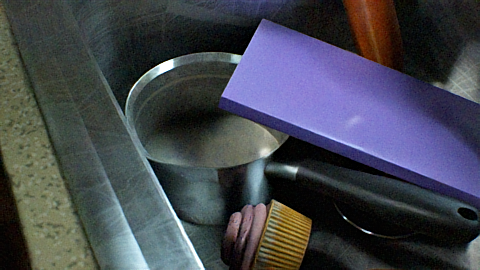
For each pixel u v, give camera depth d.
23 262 1.314
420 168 0.435
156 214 0.272
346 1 0.574
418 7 0.619
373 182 0.411
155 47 0.543
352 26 0.587
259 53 0.510
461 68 0.587
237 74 0.467
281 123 0.433
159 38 0.539
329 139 0.431
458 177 0.441
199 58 0.532
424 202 0.385
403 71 0.638
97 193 0.278
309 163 0.444
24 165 0.295
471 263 0.463
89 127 0.312
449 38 0.592
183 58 0.528
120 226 0.266
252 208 0.427
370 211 0.406
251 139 0.550
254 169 0.452
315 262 0.462
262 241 0.407
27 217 0.272
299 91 0.475
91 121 0.315
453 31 0.585
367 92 0.512
